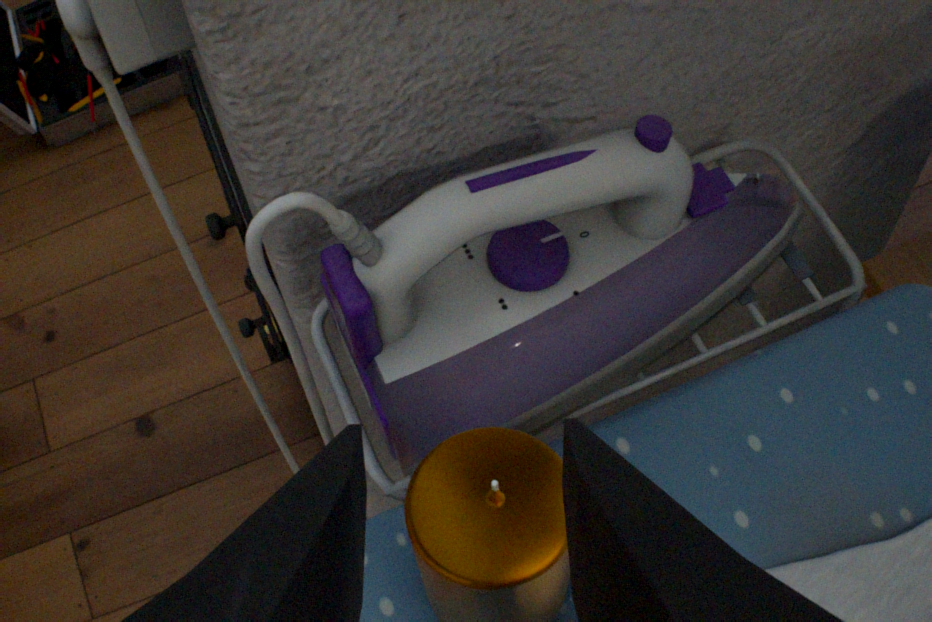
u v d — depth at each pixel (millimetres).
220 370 1579
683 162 475
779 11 573
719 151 622
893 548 473
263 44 442
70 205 1768
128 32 483
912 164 814
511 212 445
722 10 552
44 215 1760
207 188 1769
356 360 487
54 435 1531
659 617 84
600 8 513
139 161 598
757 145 624
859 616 457
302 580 92
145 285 1669
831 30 610
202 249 1701
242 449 1508
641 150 459
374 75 488
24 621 1375
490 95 534
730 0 548
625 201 501
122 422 1539
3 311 1657
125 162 1813
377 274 448
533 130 574
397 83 499
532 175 446
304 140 504
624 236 511
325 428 571
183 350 1601
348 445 117
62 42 1918
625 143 460
